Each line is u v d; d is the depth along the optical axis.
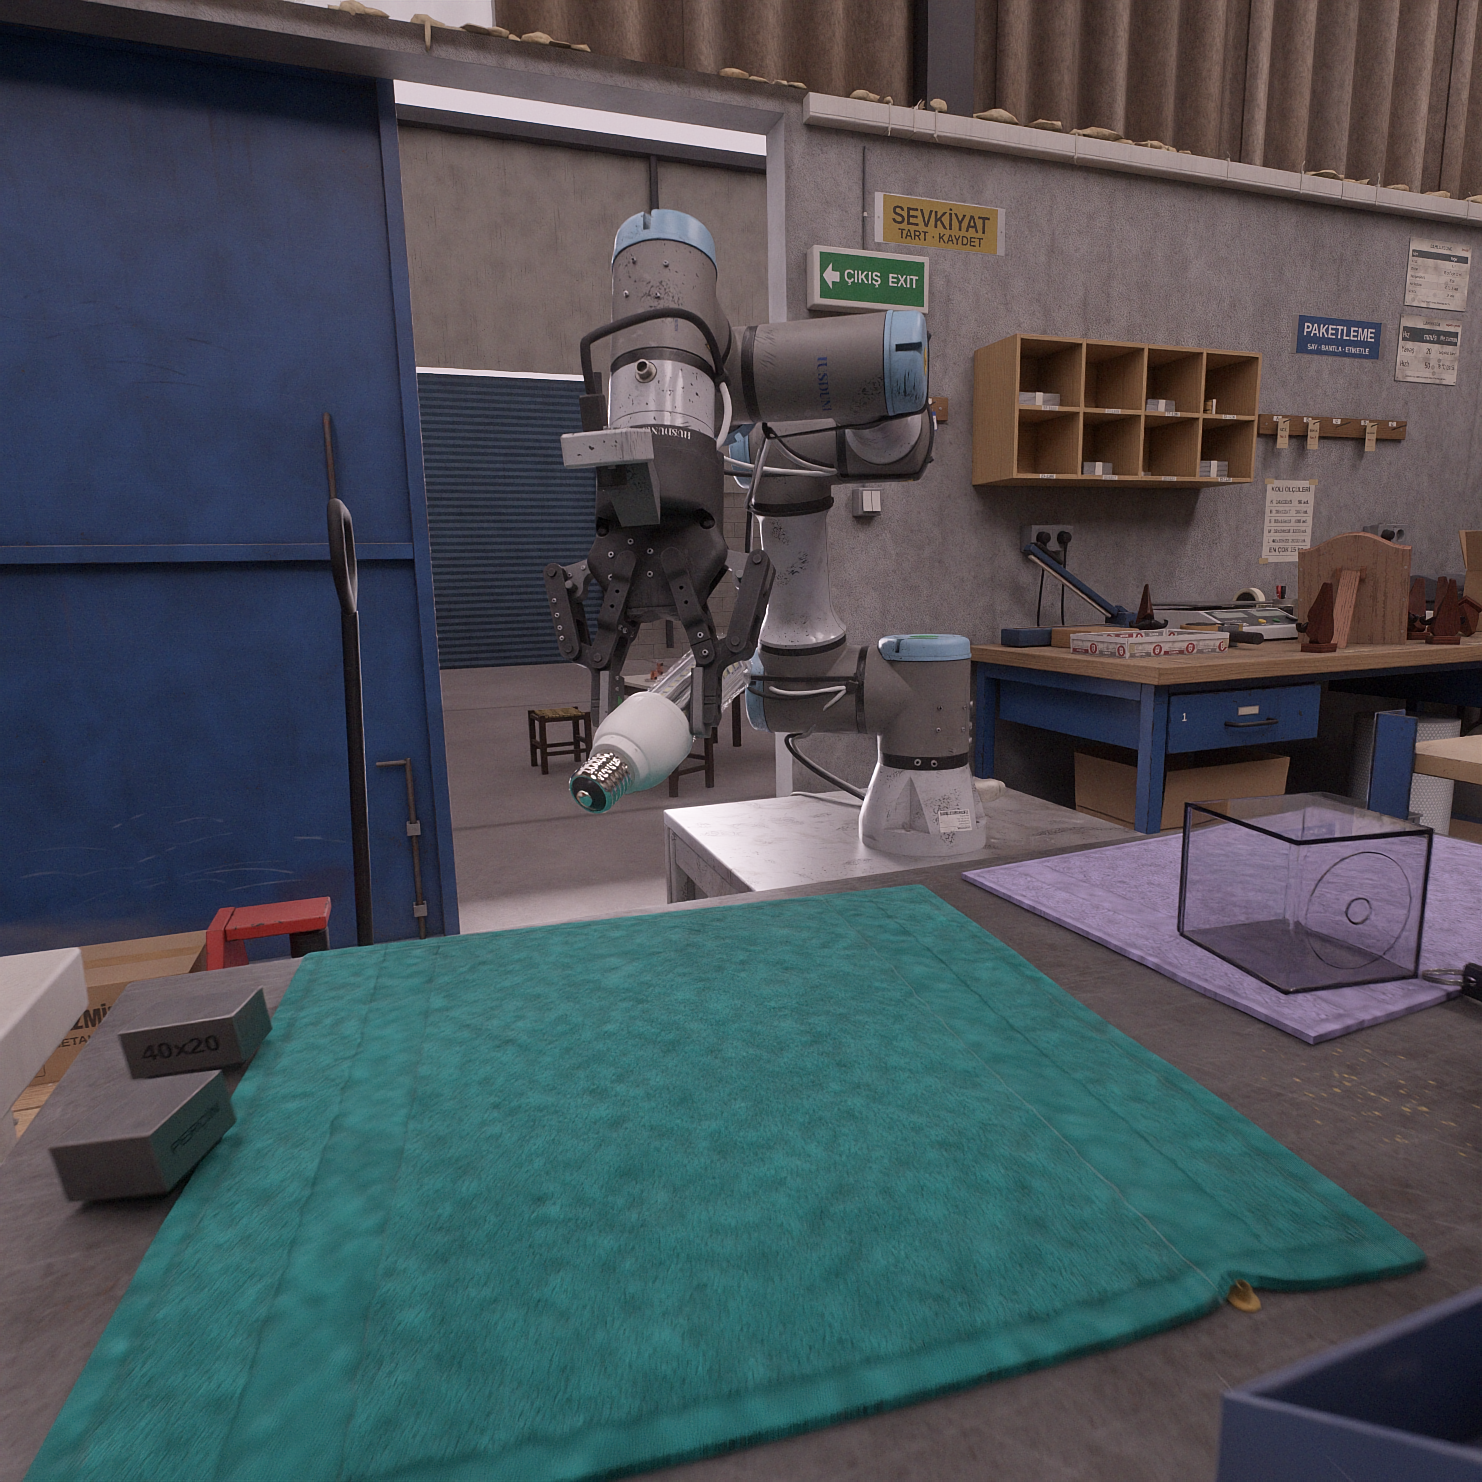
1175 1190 0.301
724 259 11.765
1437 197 2.944
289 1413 0.227
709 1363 0.239
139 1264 0.283
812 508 0.828
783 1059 0.387
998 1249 0.276
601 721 0.515
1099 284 2.610
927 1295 0.259
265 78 2.026
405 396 2.184
